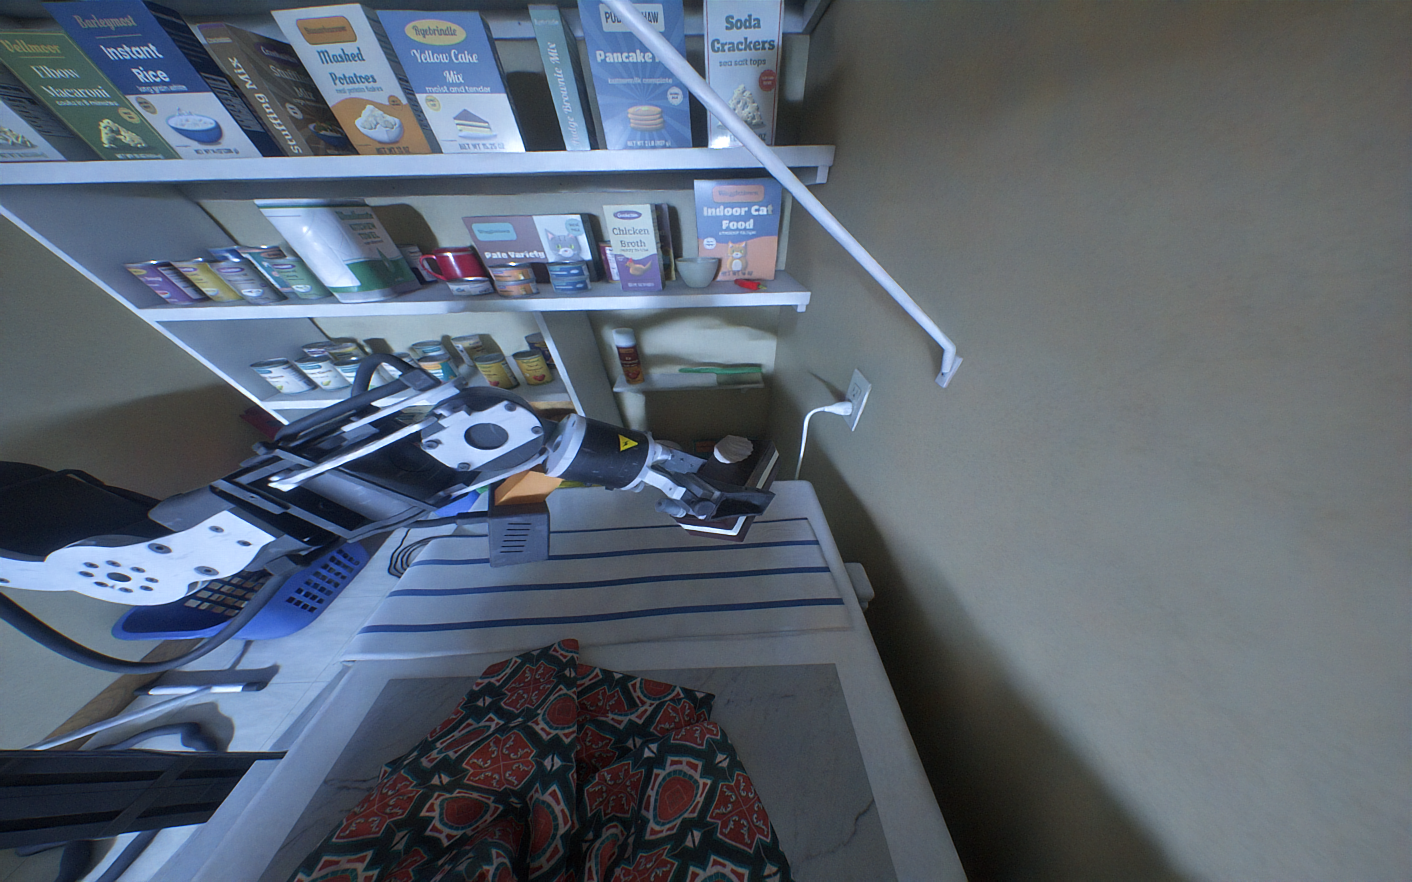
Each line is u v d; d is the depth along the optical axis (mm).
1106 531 222
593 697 340
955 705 379
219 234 945
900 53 416
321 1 643
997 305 296
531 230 870
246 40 549
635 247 788
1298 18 142
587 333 1154
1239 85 158
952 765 390
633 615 408
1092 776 239
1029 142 260
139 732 942
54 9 523
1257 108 154
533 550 226
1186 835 191
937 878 248
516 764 273
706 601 421
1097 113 215
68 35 560
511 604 423
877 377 516
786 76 774
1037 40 250
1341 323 136
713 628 393
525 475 225
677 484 223
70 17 528
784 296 819
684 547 488
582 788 273
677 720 315
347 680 361
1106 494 221
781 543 490
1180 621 189
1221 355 168
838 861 255
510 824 257
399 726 327
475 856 221
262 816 280
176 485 1113
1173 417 187
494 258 914
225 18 682
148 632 983
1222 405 169
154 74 570
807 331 867
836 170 629
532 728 287
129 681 999
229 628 202
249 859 262
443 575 456
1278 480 153
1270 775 160
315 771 302
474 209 943
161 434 1088
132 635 937
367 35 563
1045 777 275
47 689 884
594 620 404
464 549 492
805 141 801
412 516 215
